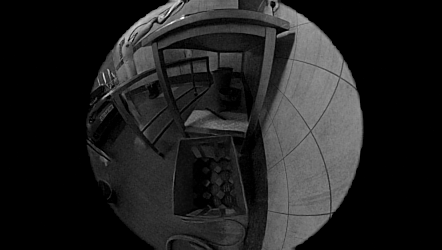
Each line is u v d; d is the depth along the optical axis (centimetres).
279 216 14.5
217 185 56.0
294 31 8.8
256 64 67.0
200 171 63.3
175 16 61.0
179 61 60.7
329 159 7.2
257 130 63.3
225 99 84.4
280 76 28.3
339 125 5.7
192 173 55.9
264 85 30.1
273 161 32.2
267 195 28.3
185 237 21.0
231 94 88.0
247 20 11.3
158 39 15.5
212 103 87.1
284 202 16.2
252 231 23.4
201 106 83.4
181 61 60.1
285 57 20.9
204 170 58.3
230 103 87.1
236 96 81.7
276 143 32.4
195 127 63.2
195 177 58.4
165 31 12.1
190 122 67.0
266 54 20.7
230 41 46.0
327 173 6.7
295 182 15.6
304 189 11.3
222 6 53.5
